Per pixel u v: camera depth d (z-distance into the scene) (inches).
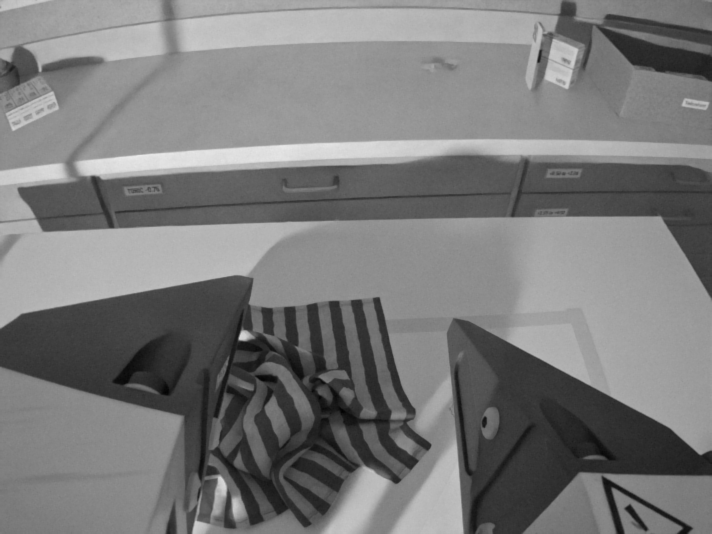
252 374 21.61
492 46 49.38
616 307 25.97
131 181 37.14
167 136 36.50
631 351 23.92
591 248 29.19
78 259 28.10
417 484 19.48
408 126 37.39
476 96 41.16
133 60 47.28
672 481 2.36
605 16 48.59
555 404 3.29
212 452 19.49
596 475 2.32
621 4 47.52
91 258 28.17
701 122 39.21
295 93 41.03
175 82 43.07
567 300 26.33
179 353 2.90
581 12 48.30
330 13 46.77
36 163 34.51
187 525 2.71
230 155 35.66
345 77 43.20
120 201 38.39
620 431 3.01
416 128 37.21
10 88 42.39
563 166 39.42
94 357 2.46
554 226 30.52
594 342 24.37
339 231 29.93
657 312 25.69
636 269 27.99
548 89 42.79
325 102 39.91
